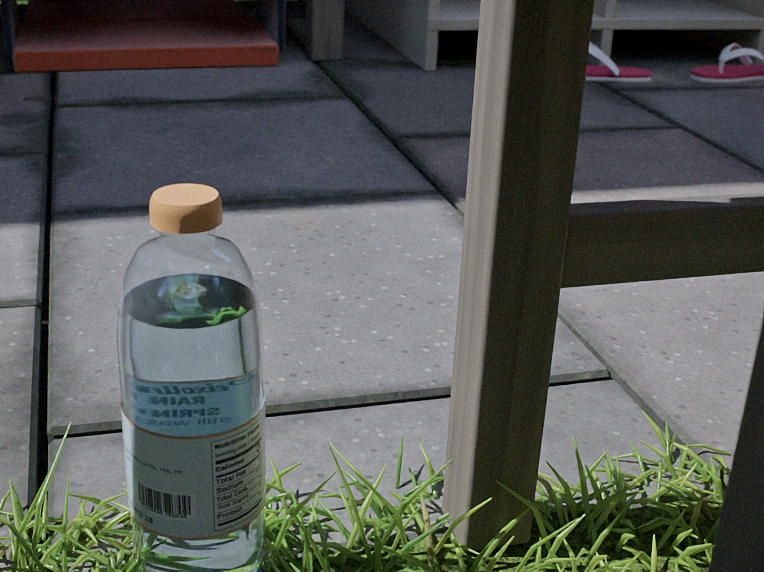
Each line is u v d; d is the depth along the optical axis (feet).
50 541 1.801
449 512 1.935
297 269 2.999
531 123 1.569
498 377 1.741
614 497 1.880
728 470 2.164
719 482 2.068
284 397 2.351
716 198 1.806
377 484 1.904
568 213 1.652
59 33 5.366
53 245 3.085
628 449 2.224
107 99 4.594
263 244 3.157
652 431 2.294
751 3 5.850
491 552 1.898
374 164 3.915
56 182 3.586
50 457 2.110
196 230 1.440
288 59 5.455
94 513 1.873
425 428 2.266
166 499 1.550
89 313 2.685
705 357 2.622
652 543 1.940
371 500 1.892
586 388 2.455
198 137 4.132
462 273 1.770
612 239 1.732
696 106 4.956
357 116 4.510
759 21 5.756
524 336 1.722
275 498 1.928
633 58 5.872
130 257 3.023
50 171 3.861
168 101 4.608
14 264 2.943
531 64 1.530
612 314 2.826
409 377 2.460
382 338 2.634
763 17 5.762
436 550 1.861
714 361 2.604
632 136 4.417
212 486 1.546
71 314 2.675
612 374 2.581
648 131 4.501
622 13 5.664
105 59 5.043
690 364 2.584
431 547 1.858
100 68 5.054
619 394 2.436
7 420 2.209
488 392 1.747
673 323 2.792
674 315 2.838
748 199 1.809
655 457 2.200
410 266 3.055
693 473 2.107
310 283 2.916
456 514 1.896
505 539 1.891
